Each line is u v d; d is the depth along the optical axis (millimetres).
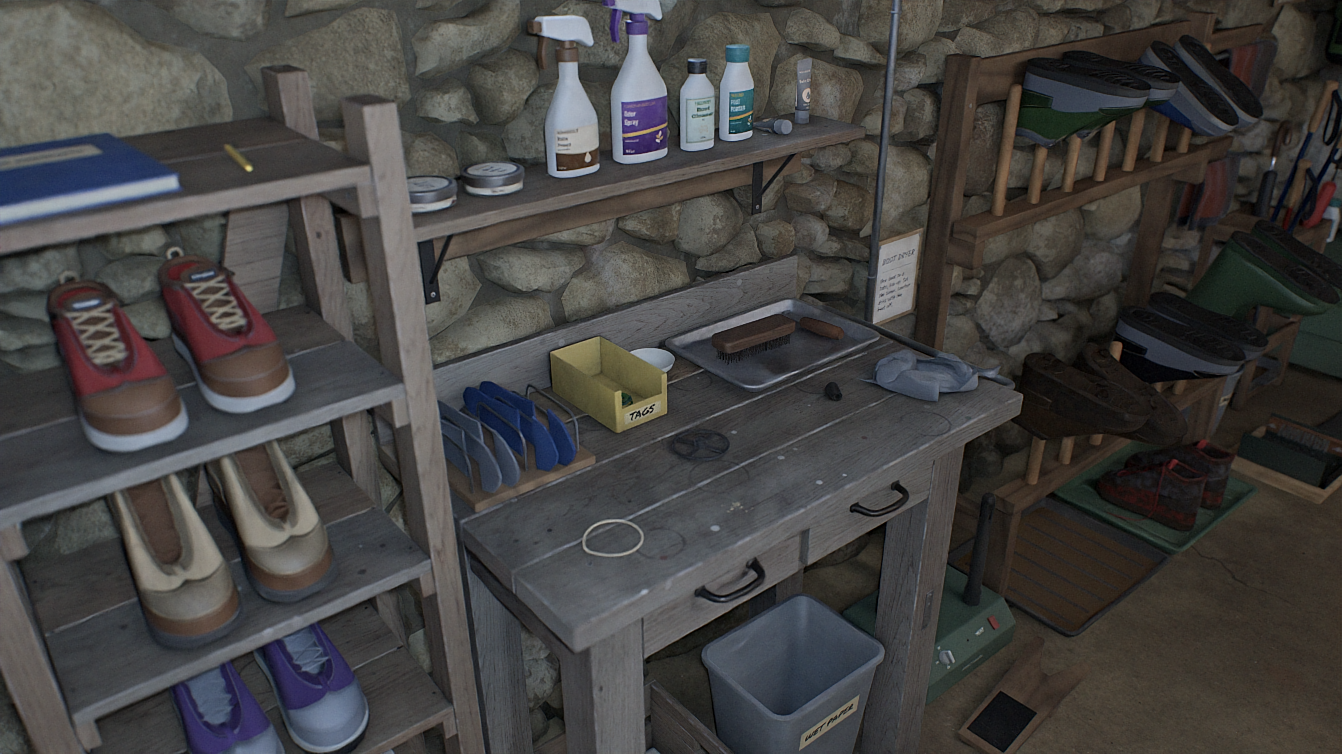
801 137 1658
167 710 1389
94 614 1183
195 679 1310
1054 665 2305
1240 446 3064
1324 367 3529
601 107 1602
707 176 1759
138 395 1000
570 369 1607
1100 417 2140
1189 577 2585
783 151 1616
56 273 1199
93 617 1182
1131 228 3034
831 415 1596
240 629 1156
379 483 1618
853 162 2096
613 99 1479
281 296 1423
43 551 1336
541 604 1203
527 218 1550
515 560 1267
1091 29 2439
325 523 1345
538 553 1279
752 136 1668
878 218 2083
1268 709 2176
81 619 1175
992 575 2429
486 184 1353
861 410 1616
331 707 1300
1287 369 3651
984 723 2111
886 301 2261
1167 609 2474
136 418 993
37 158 1007
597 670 1297
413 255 1099
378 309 1148
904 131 2170
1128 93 2042
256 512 1205
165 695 1415
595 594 1205
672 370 1748
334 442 1474
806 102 1733
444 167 1463
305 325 1302
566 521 1342
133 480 992
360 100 1032
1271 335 3331
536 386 1678
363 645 1502
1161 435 2192
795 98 1922
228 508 1265
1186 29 2668
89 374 1010
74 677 1089
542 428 1380
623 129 1488
